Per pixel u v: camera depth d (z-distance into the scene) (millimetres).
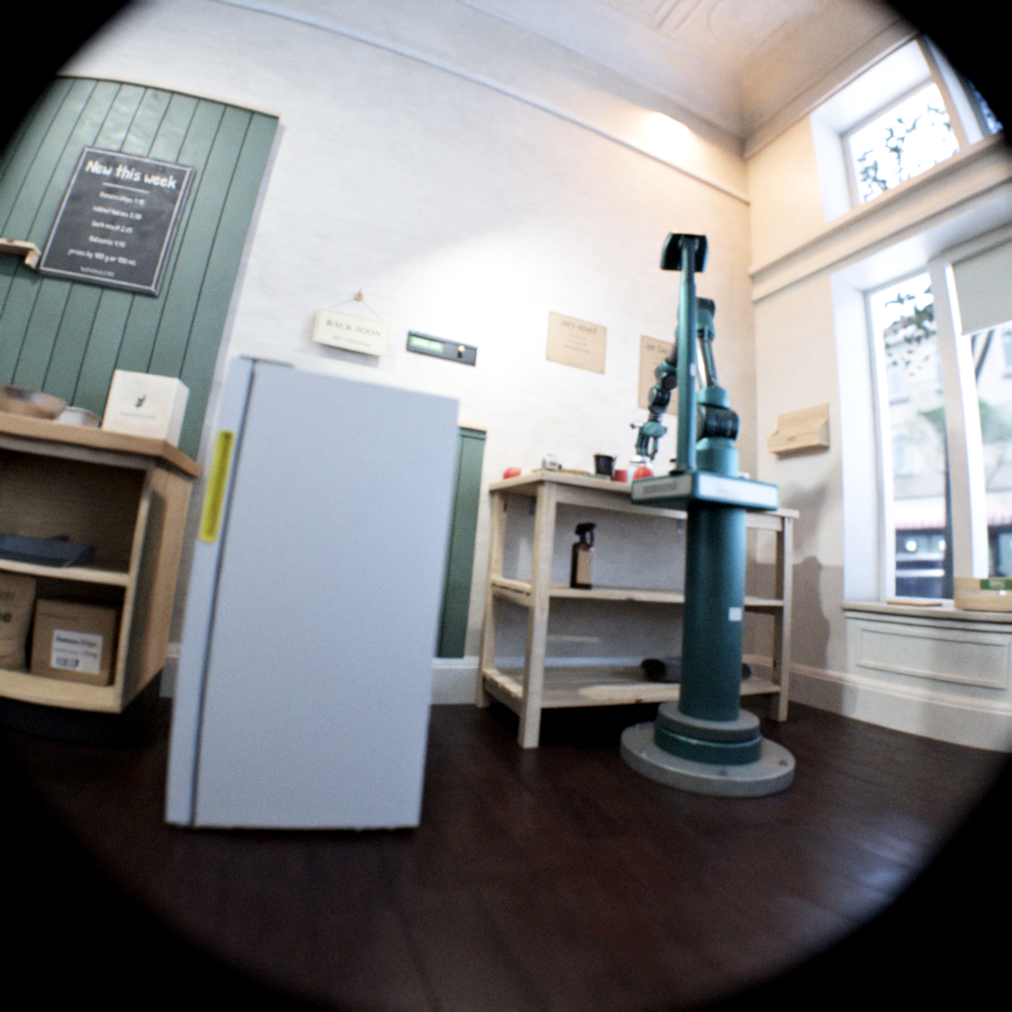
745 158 2879
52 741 979
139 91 1615
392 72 2066
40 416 1091
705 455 1504
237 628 870
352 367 1835
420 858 828
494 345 2070
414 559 989
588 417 2197
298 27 1926
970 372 1925
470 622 1872
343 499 963
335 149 1921
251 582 890
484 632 1827
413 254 1988
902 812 1018
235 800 822
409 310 1949
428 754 1308
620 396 2279
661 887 783
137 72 1649
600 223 2377
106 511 1448
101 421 1439
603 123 2488
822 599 2103
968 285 1886
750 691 1770
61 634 1102
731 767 1231
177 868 675
